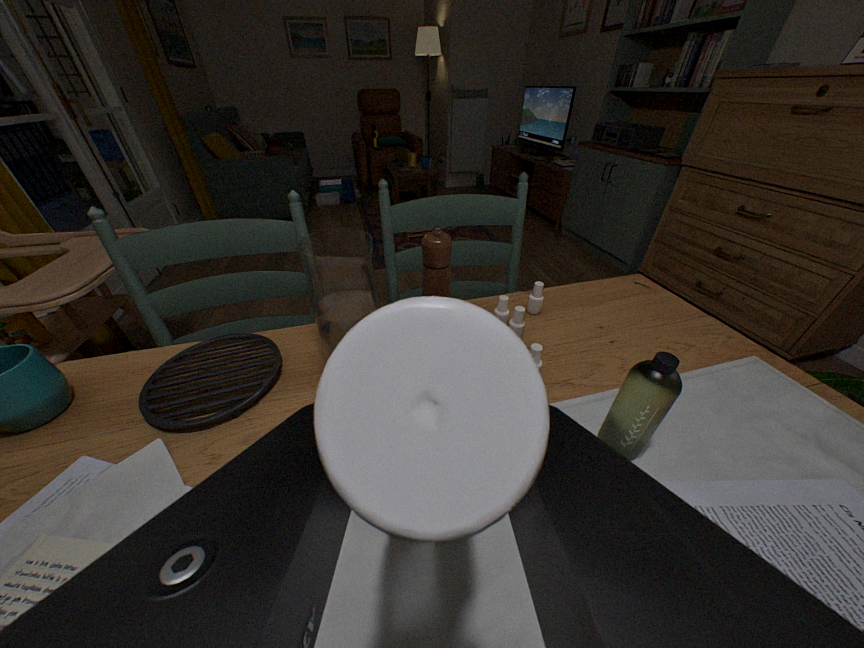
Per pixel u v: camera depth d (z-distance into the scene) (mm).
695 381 463
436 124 4185
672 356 301
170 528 54
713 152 1556
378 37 4010
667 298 643
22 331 796
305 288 772
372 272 2306
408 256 850
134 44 2130
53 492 343
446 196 802
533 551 64
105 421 417
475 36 3370
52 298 652
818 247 1269
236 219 674
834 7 1409
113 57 2166
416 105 4537
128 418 420
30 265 1150
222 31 3648
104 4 2159
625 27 2082
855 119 1119
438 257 486
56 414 419
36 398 393
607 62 2572
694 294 1764
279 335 557
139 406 414
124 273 641
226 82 3899
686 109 2036
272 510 57
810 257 1297
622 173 2138
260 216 3034
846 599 267
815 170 1232
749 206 1465
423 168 2722
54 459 375
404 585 277
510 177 3511
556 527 54
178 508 58
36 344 823
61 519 321
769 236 1411
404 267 864
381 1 3841
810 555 292
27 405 387
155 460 371
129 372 488
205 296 730
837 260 1224
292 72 4001
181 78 3146
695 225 1704
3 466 368
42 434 402
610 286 682
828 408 423
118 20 2285
